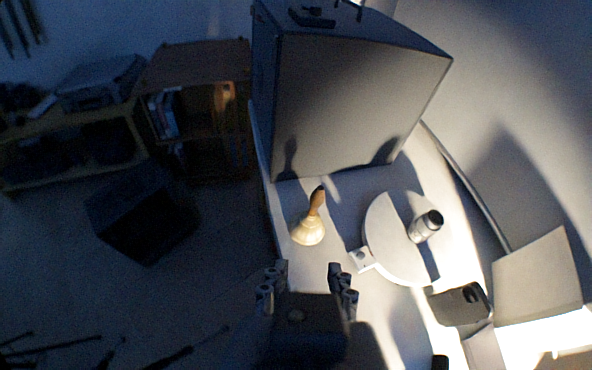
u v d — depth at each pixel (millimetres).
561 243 302
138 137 966
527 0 305
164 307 835
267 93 428
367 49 323
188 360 718
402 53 344
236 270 1029
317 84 355
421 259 442
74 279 753
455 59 571
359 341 92
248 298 958
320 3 460
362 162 600
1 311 442
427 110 735
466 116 585
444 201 612
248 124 966
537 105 371
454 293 346
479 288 302
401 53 344
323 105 397
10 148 808
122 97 812
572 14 222
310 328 77
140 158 1140
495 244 544
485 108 517
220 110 858
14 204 818
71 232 889
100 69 765
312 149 490
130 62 829
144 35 895
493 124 503
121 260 903
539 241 365
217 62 831
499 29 406
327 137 473
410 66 373
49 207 917
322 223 493
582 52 234
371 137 521
